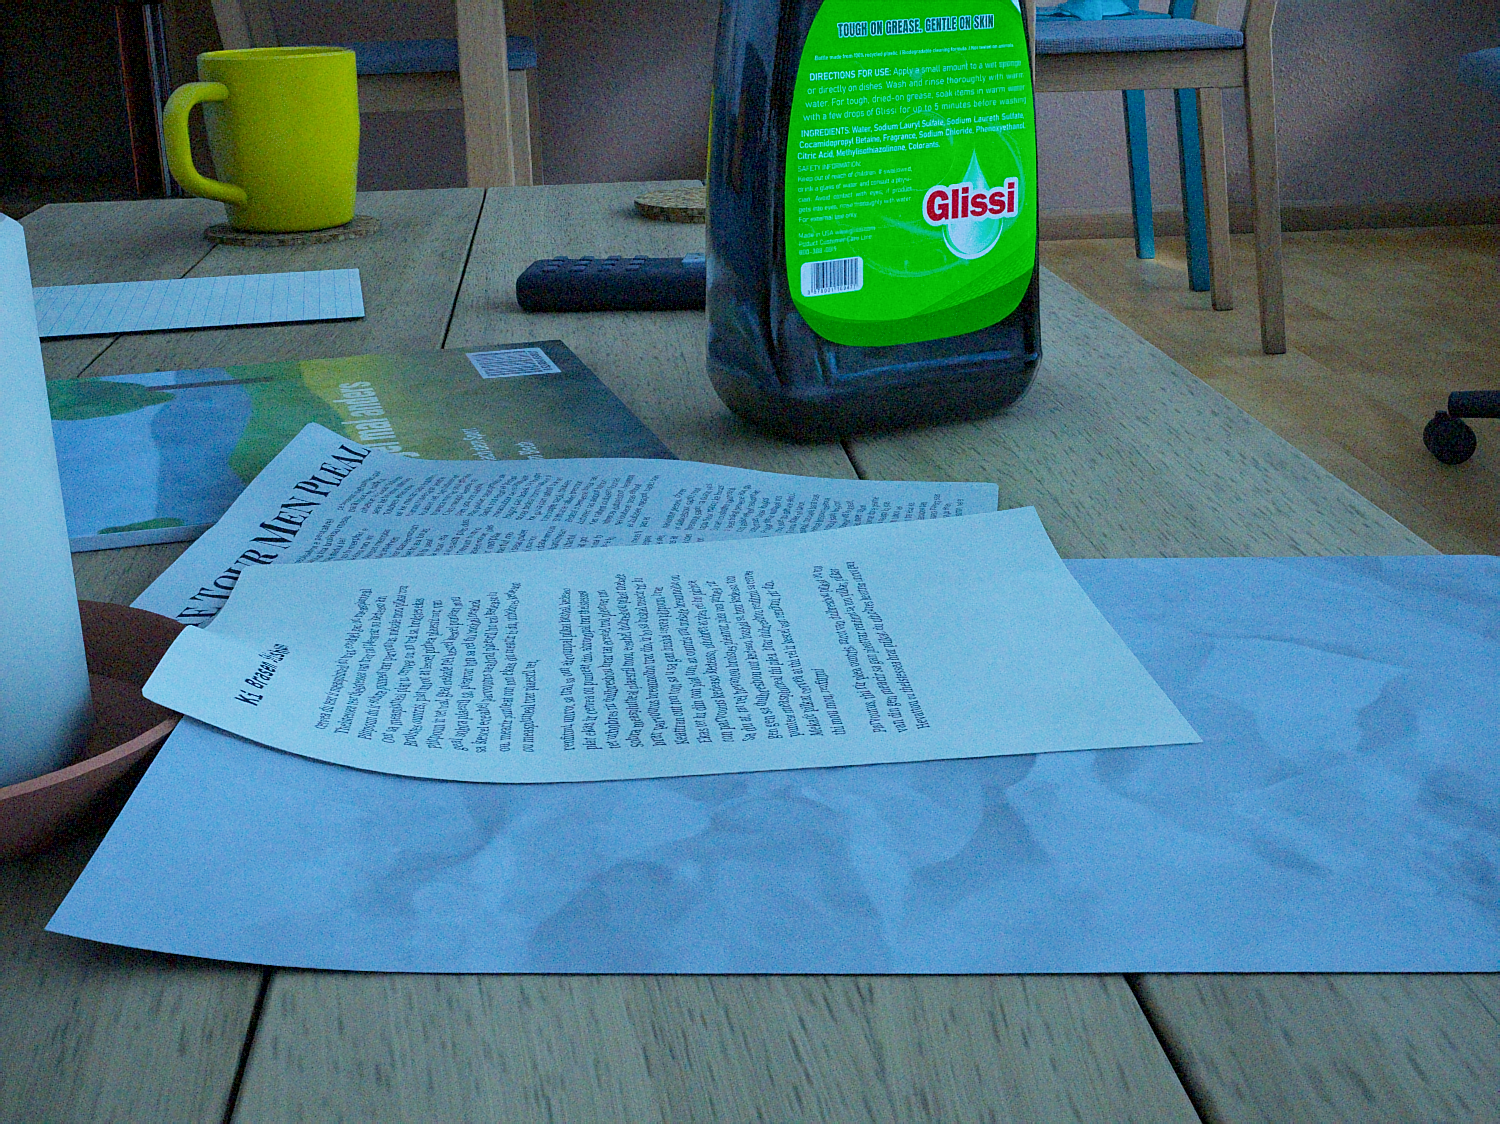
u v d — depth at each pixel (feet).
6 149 11.887
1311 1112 0.908
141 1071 0.967
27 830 1.172
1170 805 1.217
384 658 1.479
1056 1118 0.910
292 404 2.237
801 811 1.224
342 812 1.208
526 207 3.848
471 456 1.998
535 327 2.711
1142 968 1.031
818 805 1.231
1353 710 1.351
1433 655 1.445
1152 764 1.275
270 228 3.493
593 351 2.551
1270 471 1.929
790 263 2.000
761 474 1.929
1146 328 9.995
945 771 1.275
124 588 1.678
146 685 1.251
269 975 1.077
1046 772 1.268
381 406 2.216
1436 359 9.156
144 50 11.330
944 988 1.022
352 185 3.558
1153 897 1.105
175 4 10.657
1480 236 12.417
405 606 1.599
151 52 10.838
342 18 12.028
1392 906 1.088
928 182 2.048
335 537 1.779
